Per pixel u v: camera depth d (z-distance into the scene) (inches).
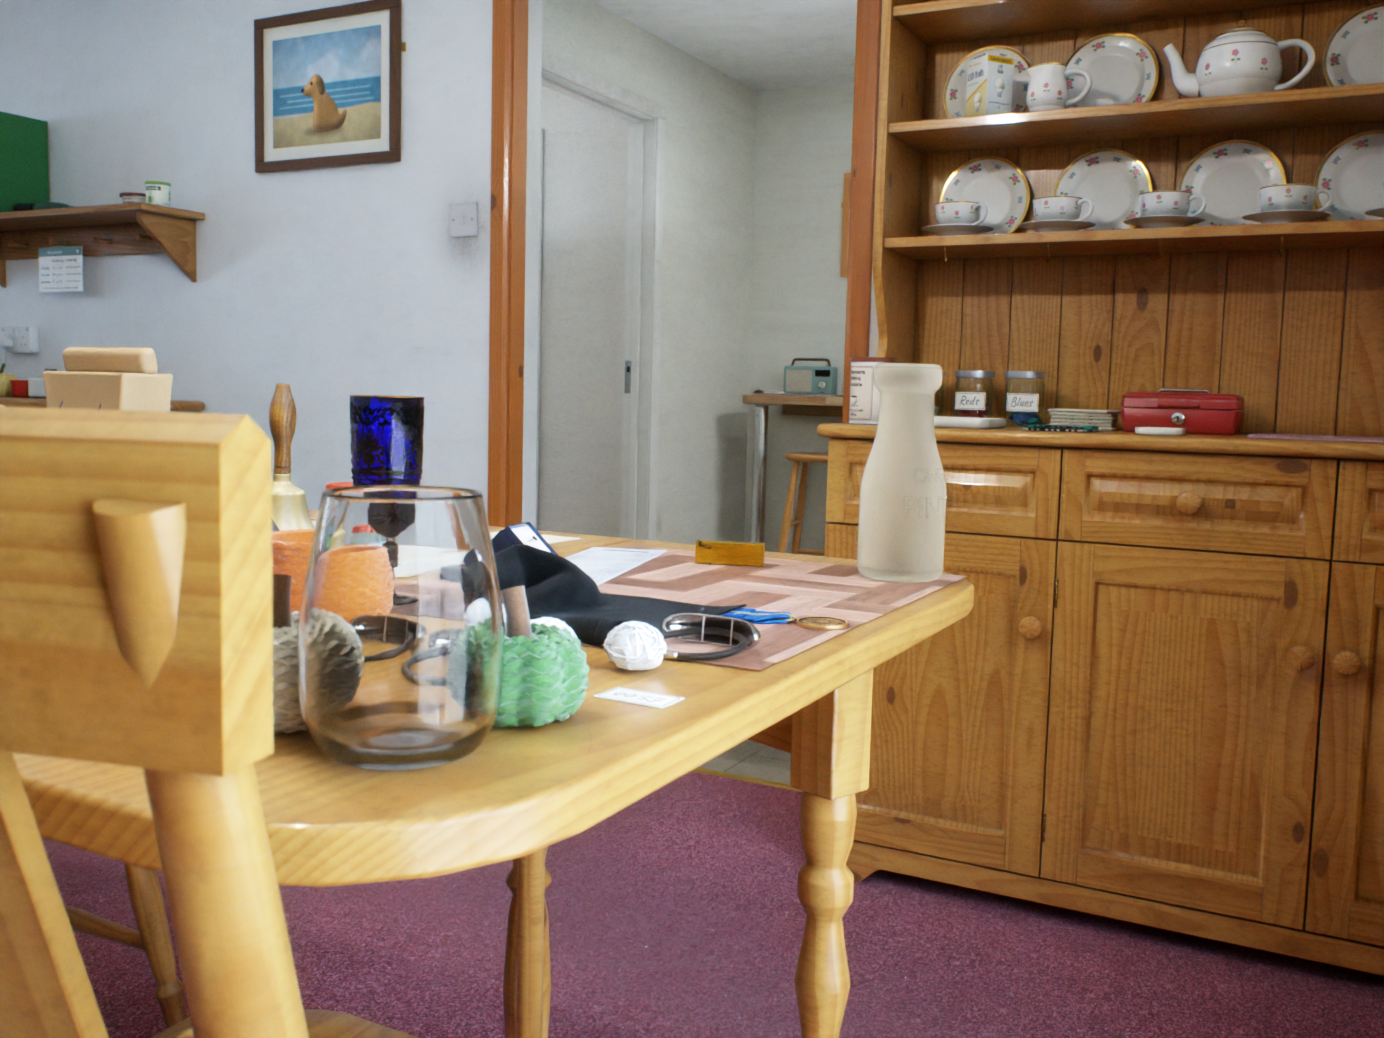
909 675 87.38
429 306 126.94
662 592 38.70
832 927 37.51
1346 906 75.26
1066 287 95.87
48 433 12.49
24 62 154.20
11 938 14.56
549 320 208.13
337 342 133.15
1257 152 88.48
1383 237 81.22
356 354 132.01
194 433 12.16
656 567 44.19
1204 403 85.12
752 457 228.77
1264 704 76.90
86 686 12.58
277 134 134.59
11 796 13.93
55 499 12.48
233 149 138.40
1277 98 80.54
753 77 213.35
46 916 14.45
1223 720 77.85
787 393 218.47
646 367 195.27
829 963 37.42
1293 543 75.25
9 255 157.10
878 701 88.61
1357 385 87.04
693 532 212.03
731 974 75.65
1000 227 96.86
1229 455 76.60
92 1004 15.20
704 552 45.21
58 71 151.32
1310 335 88.21
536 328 126.29
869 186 103.46
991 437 82.65
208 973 13.47
